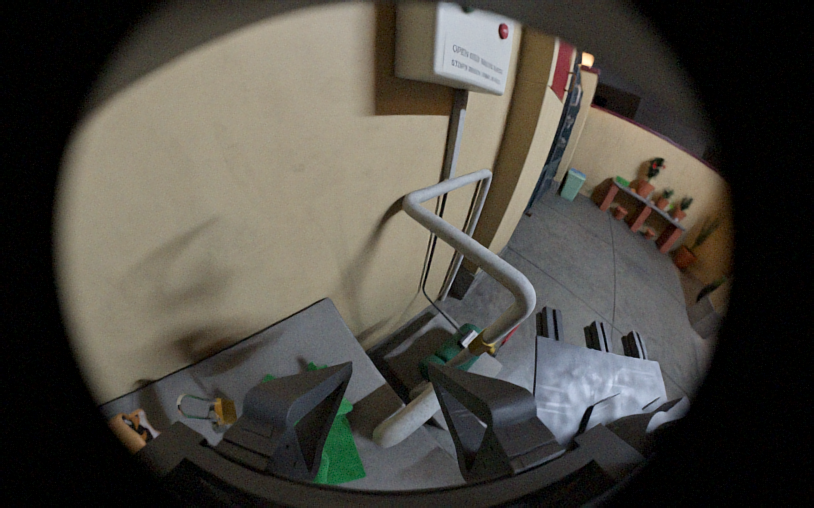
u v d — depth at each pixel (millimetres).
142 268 113
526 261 1177
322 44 133
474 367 624
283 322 303
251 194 181
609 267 1100
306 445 51
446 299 962
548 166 1306
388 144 264
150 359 141
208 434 125
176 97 79
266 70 120
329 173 233
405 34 150
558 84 356
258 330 291
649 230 1447
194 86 86
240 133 140
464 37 143
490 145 452
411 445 169
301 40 119
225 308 223
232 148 142
